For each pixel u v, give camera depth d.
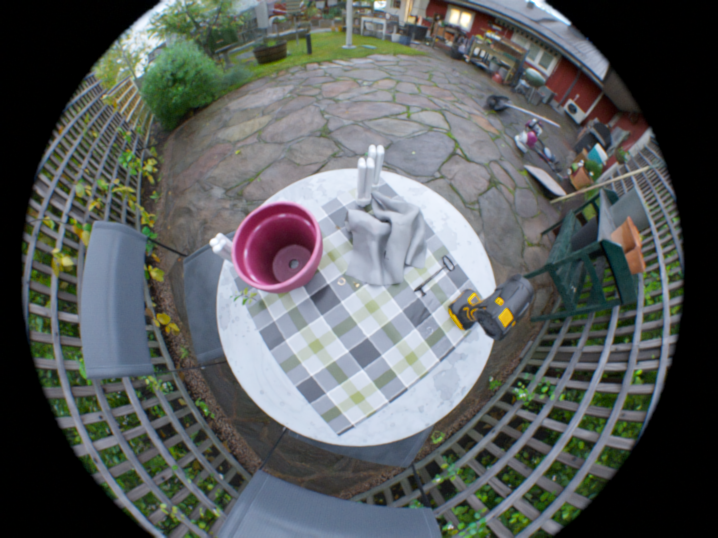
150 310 0.838
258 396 0.325
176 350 0.996
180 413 0.675
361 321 0.372
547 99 2.637
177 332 0.998
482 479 0.424
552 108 2.990
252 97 1.811
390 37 3.334
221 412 0.897
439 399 0.329
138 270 0.405
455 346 0.359
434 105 1.764
